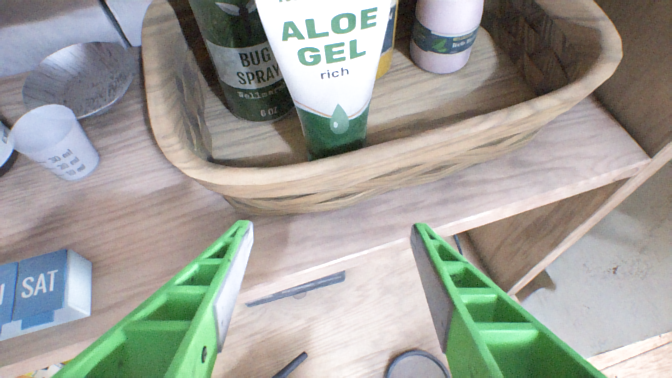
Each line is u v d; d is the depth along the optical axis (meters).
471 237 0.616
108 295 0.245
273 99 0.280
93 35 0.343
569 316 0.678
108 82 0.333
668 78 0.259
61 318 0.231
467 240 0.622
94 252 0.259
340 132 0.231
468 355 0.086
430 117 0.301
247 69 0.253
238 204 0.251
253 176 0.196
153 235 0.264
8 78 0.342
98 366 0.079
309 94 0.212
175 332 0.085
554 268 0.680
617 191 0.324
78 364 0.075
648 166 0.293
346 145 0.242
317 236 0.261
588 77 0.225
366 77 0.212
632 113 0.291
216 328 0.097
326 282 0.575
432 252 0.120
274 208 0.241
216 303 0.095
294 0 0.177
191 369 0.080
